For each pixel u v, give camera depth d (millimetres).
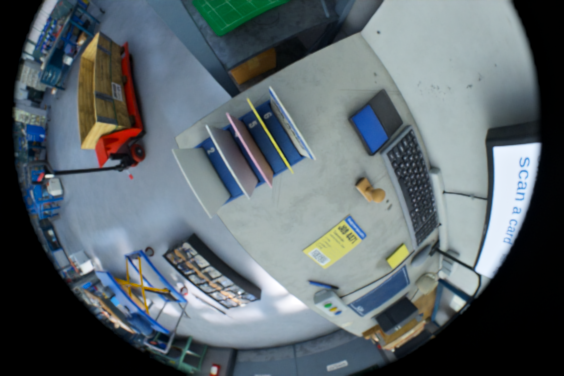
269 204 325
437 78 223
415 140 321
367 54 373
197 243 1060
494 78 80
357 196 329
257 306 1014
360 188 315
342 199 328
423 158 315
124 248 1034
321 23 384
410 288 264
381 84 363
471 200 173
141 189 1172
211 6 384
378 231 315
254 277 1087
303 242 314
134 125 1088
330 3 394
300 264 304
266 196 328
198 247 1027
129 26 1421
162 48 1356
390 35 289
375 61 371
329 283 293
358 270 298
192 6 390
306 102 353
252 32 374
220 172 274
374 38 344
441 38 166
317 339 809
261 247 311
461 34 117
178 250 981
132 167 1197
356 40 378
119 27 1430
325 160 339
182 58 1338
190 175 191
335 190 330
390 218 319
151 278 992
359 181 326
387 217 320
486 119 121
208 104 1285
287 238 315
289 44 769
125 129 978
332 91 357
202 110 1278
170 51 1350
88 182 1126
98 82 731
